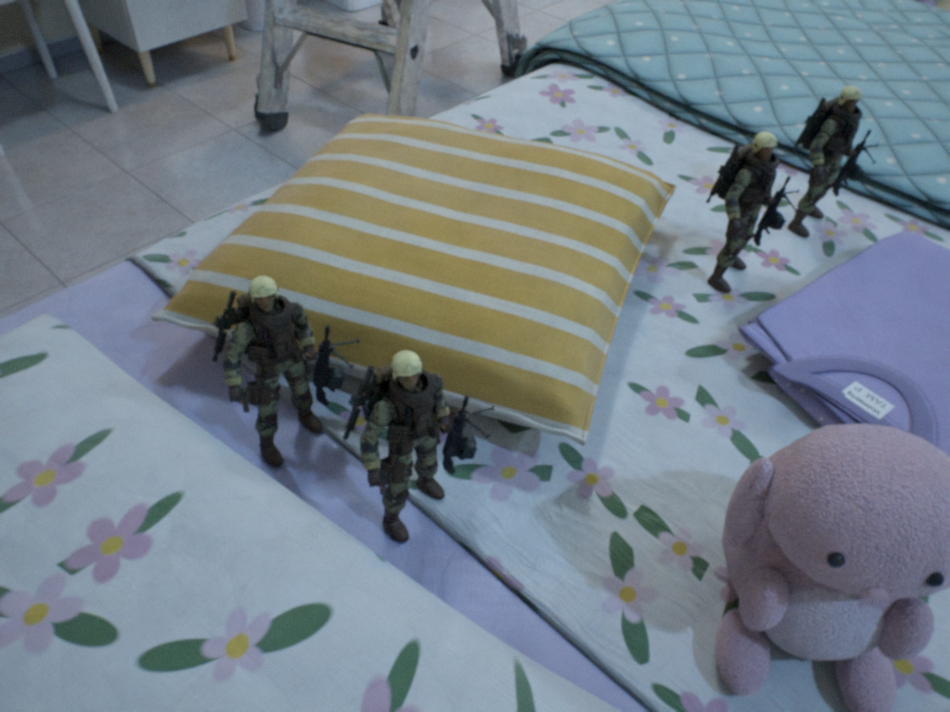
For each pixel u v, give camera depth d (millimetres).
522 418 599
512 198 723
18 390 547
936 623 537
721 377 709
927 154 936
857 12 1285
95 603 415
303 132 2146
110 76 2367
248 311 572
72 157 2028
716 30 1161
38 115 2184
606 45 1119
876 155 941
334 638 410
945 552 396
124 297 766
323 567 446
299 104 2262
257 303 551
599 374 635
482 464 633
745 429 665
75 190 1918
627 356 726
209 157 2042
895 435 427
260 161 2033
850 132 797
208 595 423
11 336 598
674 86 1061
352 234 671
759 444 654
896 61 1114
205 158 2038
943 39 1213
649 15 1175
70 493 470
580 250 682
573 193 731
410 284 635
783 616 472
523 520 595
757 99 1034
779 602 454
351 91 2328
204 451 518
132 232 1798
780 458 445
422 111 2247
